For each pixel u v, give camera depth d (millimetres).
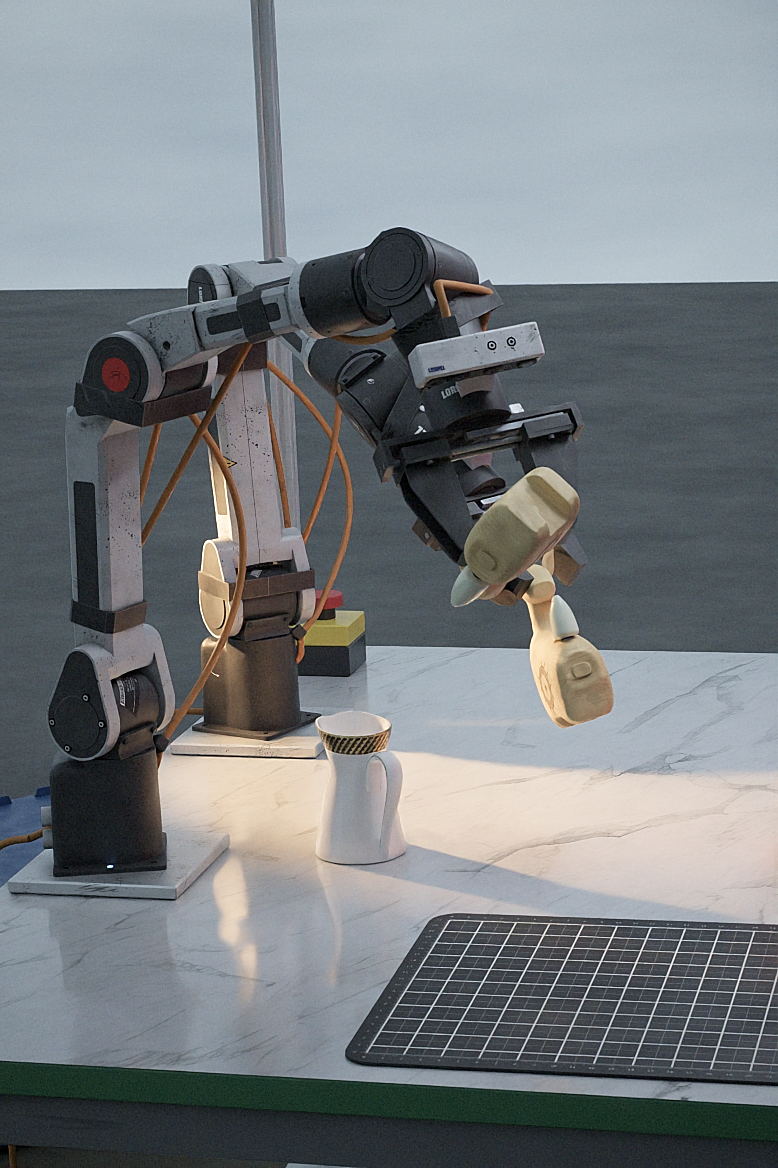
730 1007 1940
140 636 2265
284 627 2645
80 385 2167
